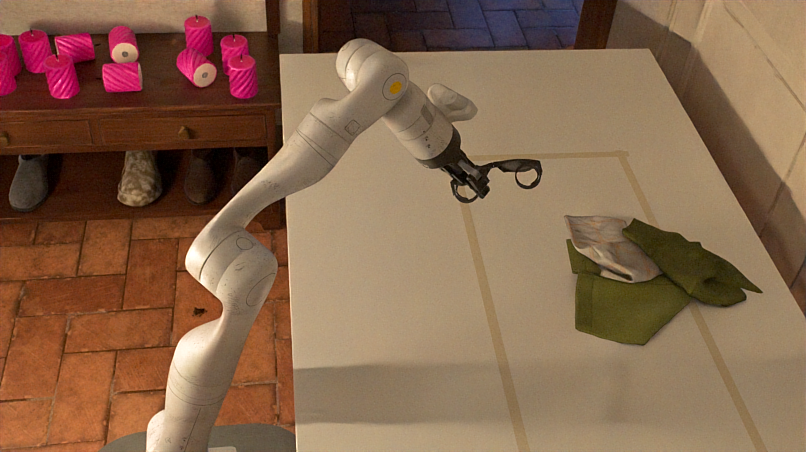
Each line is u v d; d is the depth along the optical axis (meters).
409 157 1.803
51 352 2.292
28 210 2.516
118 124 2.339
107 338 2.337
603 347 1.478
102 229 2.625
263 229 2.666
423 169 1.778
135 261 2.542
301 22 2.592
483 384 1.406
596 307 1.533
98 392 2.214
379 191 1.721
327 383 1.387
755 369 1.466
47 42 2.342
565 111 1.955
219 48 2.507
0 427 2.124
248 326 1.223
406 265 1.583
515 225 1.678
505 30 3.593
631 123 1.940
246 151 2.743
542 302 1.541
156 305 2.430
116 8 2.480
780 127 1.855
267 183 1.160
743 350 1.494
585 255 1.612
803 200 1.778
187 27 2.413
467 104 1.276
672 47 2.329
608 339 1.488
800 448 1.360
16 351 2.286
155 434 1.413
